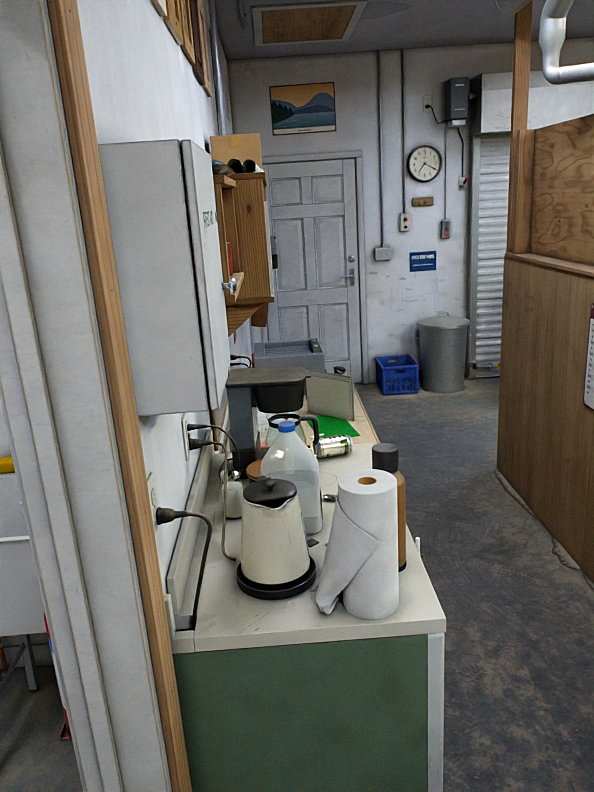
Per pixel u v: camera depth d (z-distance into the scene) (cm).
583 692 222.3
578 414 283.3
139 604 107.9
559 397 301.6
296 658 127.9
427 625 126.7
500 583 286.2
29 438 97.1
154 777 117.8
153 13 166.7
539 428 328.1
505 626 258.1
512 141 339.8
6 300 89.6
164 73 178.2
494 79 503.0
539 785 189.2
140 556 106.8
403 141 536.0
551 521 321.3
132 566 105.1
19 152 85.0
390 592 126.7
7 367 93.6
